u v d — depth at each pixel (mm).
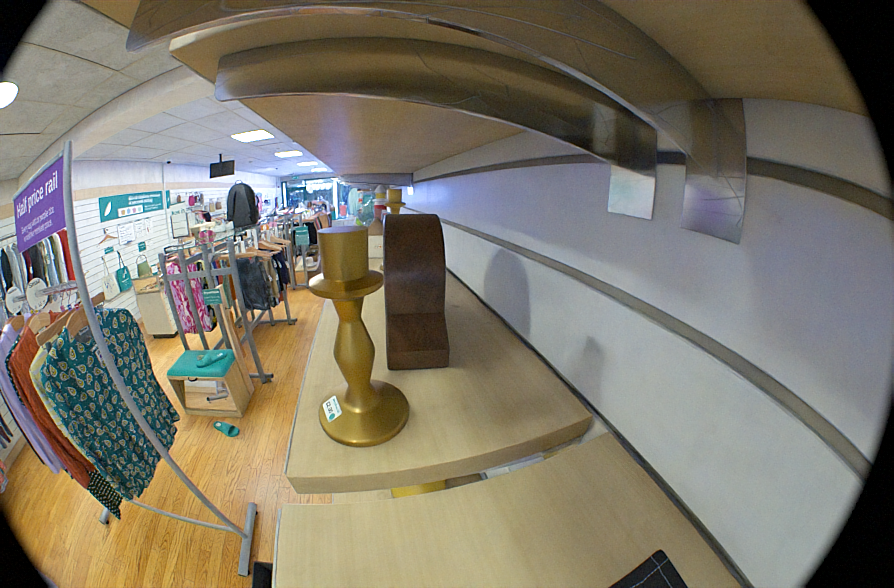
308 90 86
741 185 63
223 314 1636
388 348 244
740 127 53
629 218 147
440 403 210
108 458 306
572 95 109
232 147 3765
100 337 369
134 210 2603
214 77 83
